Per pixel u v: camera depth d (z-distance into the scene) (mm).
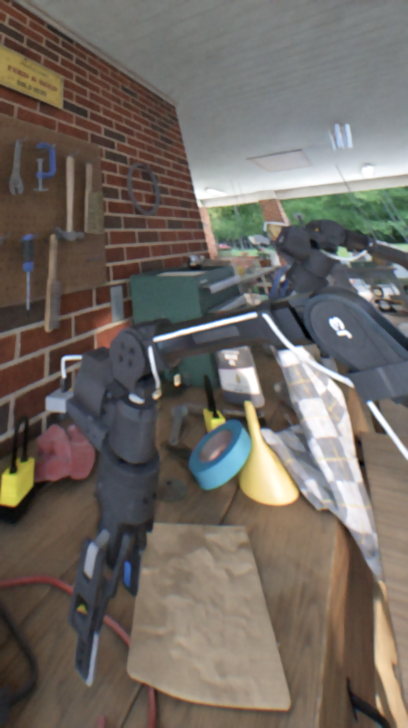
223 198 8640
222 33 1780
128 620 366
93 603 299
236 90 2477
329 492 511
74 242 1062
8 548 464
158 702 299
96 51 1820
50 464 592
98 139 1480
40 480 581
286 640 340
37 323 861
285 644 336
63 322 922
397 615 382
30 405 756
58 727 287
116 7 1539
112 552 331
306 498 521
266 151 4305
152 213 1527
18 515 505
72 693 309
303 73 2275
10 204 924
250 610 367
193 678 313
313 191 7561
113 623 360
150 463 375
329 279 4480
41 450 655
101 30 1697
